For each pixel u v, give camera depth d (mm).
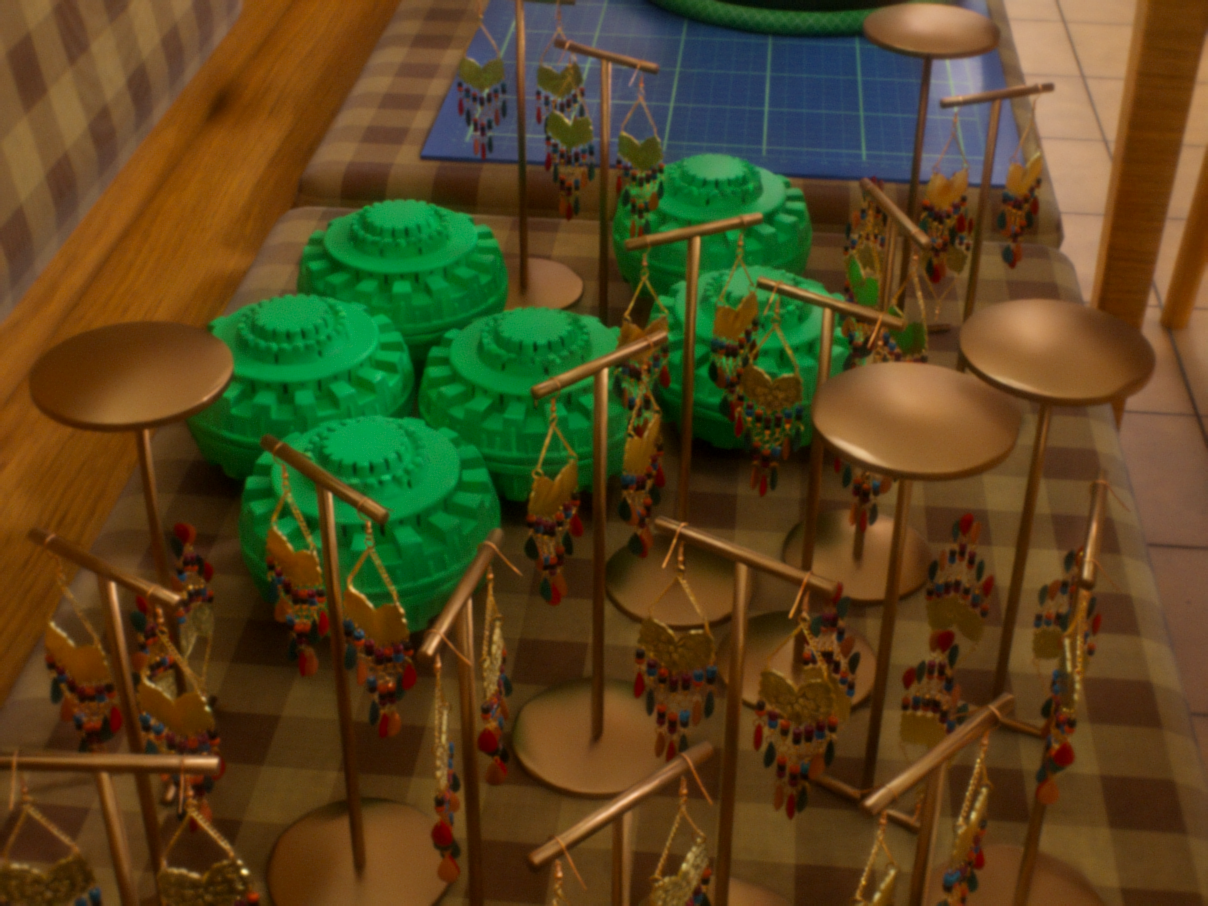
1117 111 2139
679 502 586
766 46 1021
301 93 1059
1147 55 1277
